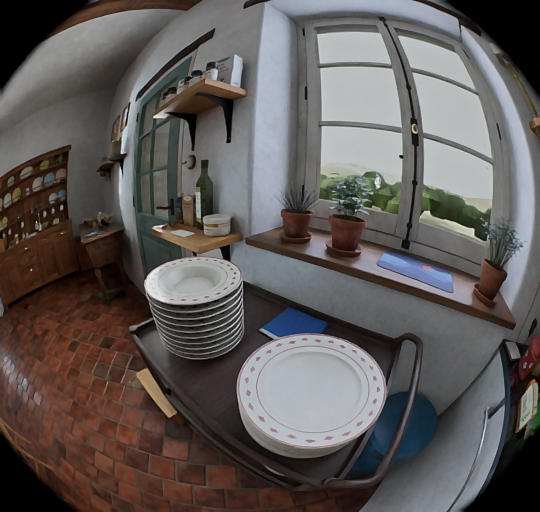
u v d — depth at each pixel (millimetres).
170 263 511
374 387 275
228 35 467
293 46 564
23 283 1199
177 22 543
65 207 2044
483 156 328
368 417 218
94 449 347
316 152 798
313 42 519
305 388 299
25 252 1214
